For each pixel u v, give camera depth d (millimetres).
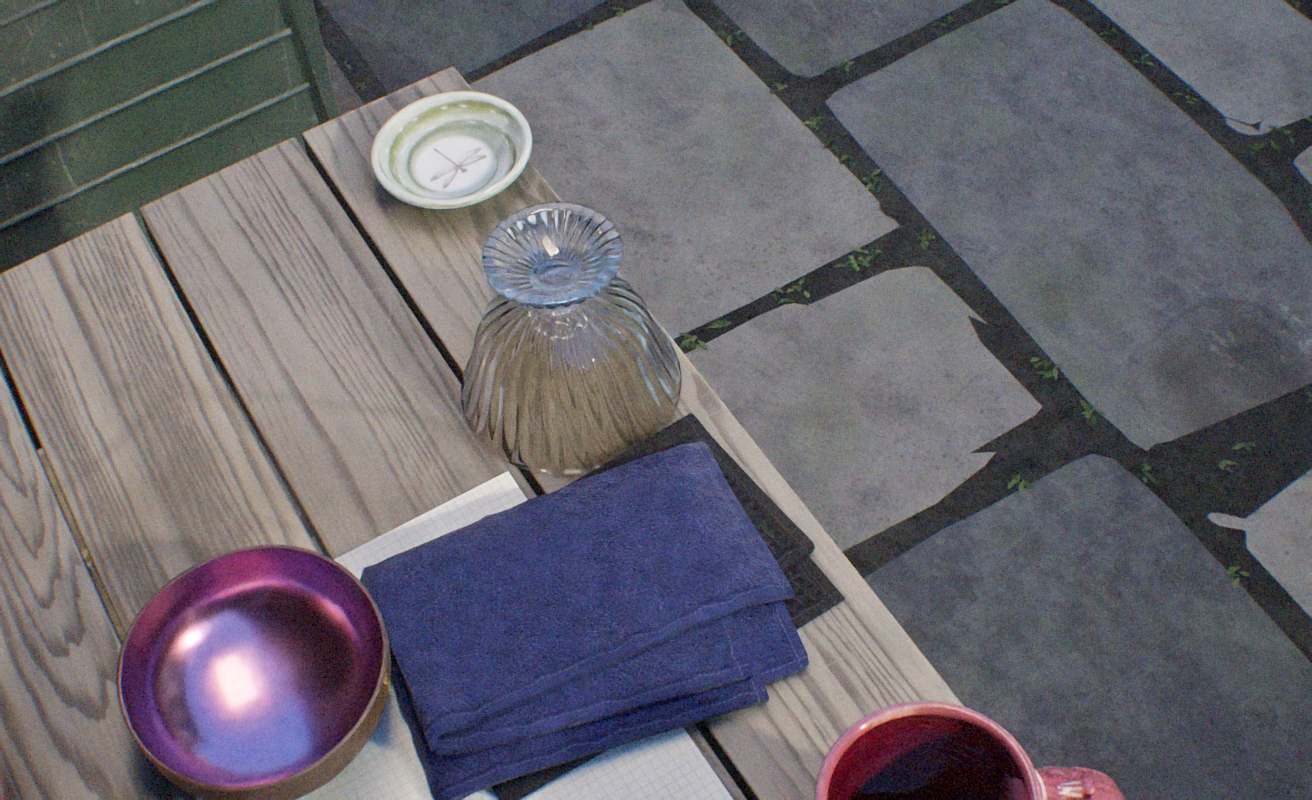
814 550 910
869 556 1920
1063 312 2113
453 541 891
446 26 2498
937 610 1872
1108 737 1766
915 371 2071
